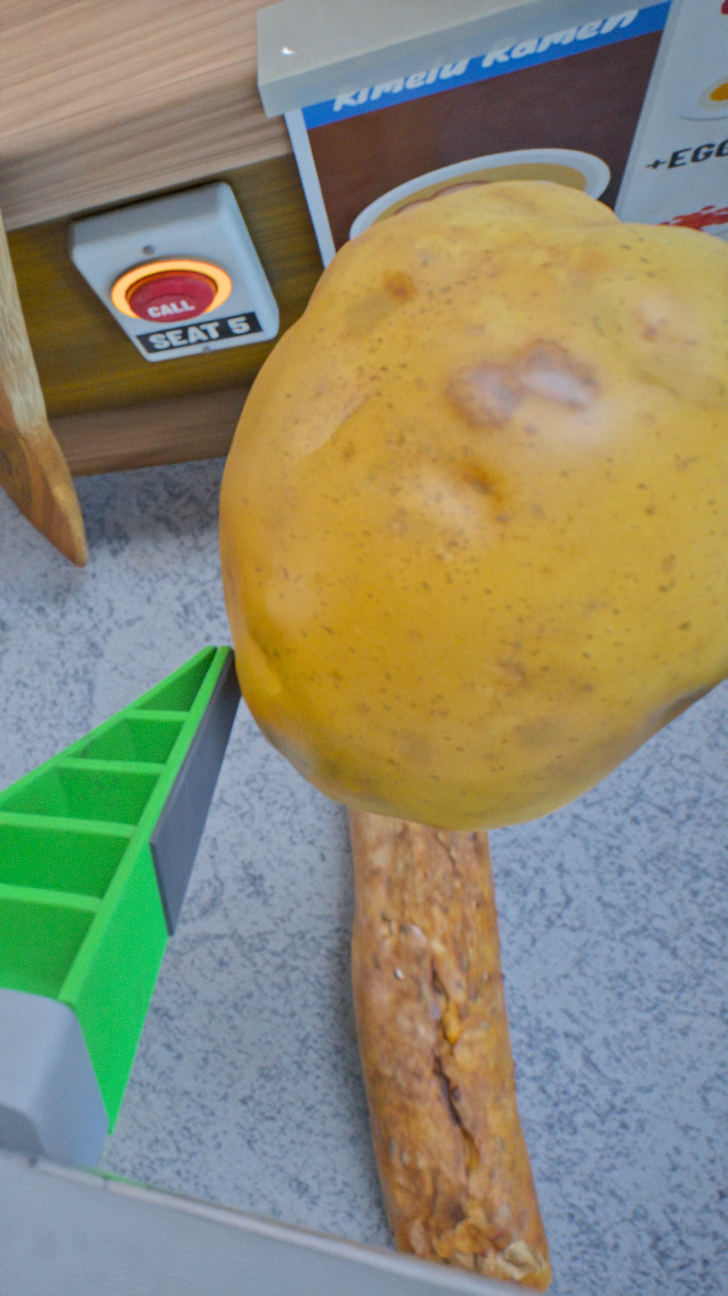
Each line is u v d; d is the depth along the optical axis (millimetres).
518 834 364
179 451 440
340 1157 383
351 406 111
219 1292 67
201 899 416
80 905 108
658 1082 339
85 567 454
